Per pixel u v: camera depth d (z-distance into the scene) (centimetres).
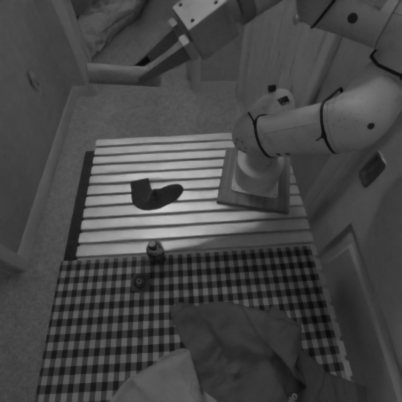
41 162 157.5
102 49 243.6
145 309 59.2
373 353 57.0
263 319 56.0
